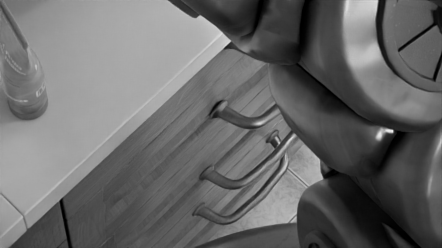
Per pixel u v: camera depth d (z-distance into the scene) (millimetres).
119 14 707
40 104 659
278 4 314
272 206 1570
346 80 318
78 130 672
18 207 650
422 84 324
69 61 690
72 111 677
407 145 344
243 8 312
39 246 802
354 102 324
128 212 954
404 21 314
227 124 1021
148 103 687
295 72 377
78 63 690
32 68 599
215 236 1545
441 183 345
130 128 695
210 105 930
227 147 1104
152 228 1111
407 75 321
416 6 312
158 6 711
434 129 337
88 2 708
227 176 1217
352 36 311
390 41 313
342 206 398
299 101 368
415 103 330
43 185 656
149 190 958
